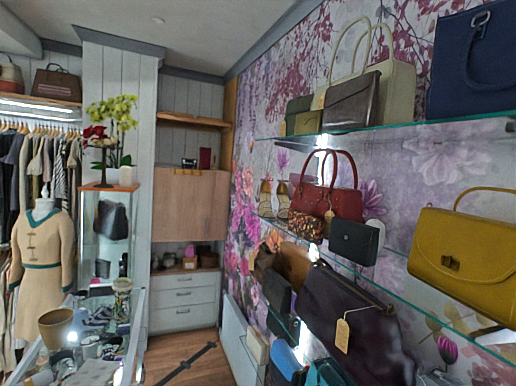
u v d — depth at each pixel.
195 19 1.770
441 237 0.585
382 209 0.957
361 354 0.738
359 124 0.698
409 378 0.692
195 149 3.020
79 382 1.162
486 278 0.488
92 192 2.261
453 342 0.723
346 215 0.876
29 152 2.085
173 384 2.251
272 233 1.791
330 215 0.886
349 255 0.737
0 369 2.090
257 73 2.147
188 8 1.645
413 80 0.738
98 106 2.197
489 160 0.661
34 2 1.765
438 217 0.604
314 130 0.901
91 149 2.001
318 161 1.310
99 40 2.129
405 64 0.730
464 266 0.526
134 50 2.234
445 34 0.564
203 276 2.886
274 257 1.262
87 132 1.994
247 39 1.995
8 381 1.149
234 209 2.588
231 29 1.862
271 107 1.875
